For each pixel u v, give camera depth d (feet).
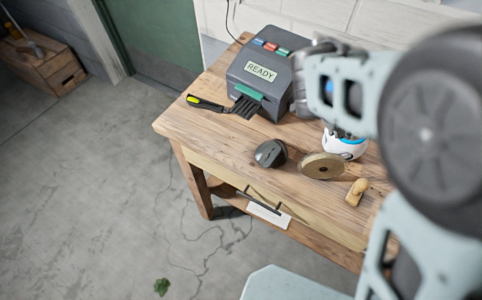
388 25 2.640
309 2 2.869
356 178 2.335
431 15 2.399
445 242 0.449
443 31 0.370
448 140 0.376
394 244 2.026
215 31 3.873
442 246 0.457
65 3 5.408
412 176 0.459
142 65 6.930
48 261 4.720
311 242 3.980
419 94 0.414
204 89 2.939
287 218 4.166
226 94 2.897
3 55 6.432
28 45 5.992
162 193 5.438
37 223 5.095
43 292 4.453
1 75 7.379
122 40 6.549
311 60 0.948
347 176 2.346
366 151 2.492
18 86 7.141
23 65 6.238
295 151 2.491
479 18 2.188
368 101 0.634
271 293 1.829
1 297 4.412
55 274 4.604
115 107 6.729
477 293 0.442
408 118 0.446
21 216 5.171
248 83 2.465
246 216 5.174
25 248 4.842
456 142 0.364
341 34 2.956
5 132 6.292
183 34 5.253
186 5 4.662
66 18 5.836
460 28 0.347
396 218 0.570
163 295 4.430
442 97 0.369
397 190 0.514
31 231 5.011
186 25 5.026
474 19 2.209
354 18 2.761
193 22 4.876
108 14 5.956
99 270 4.640
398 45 2.730
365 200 2.222
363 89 0.703
